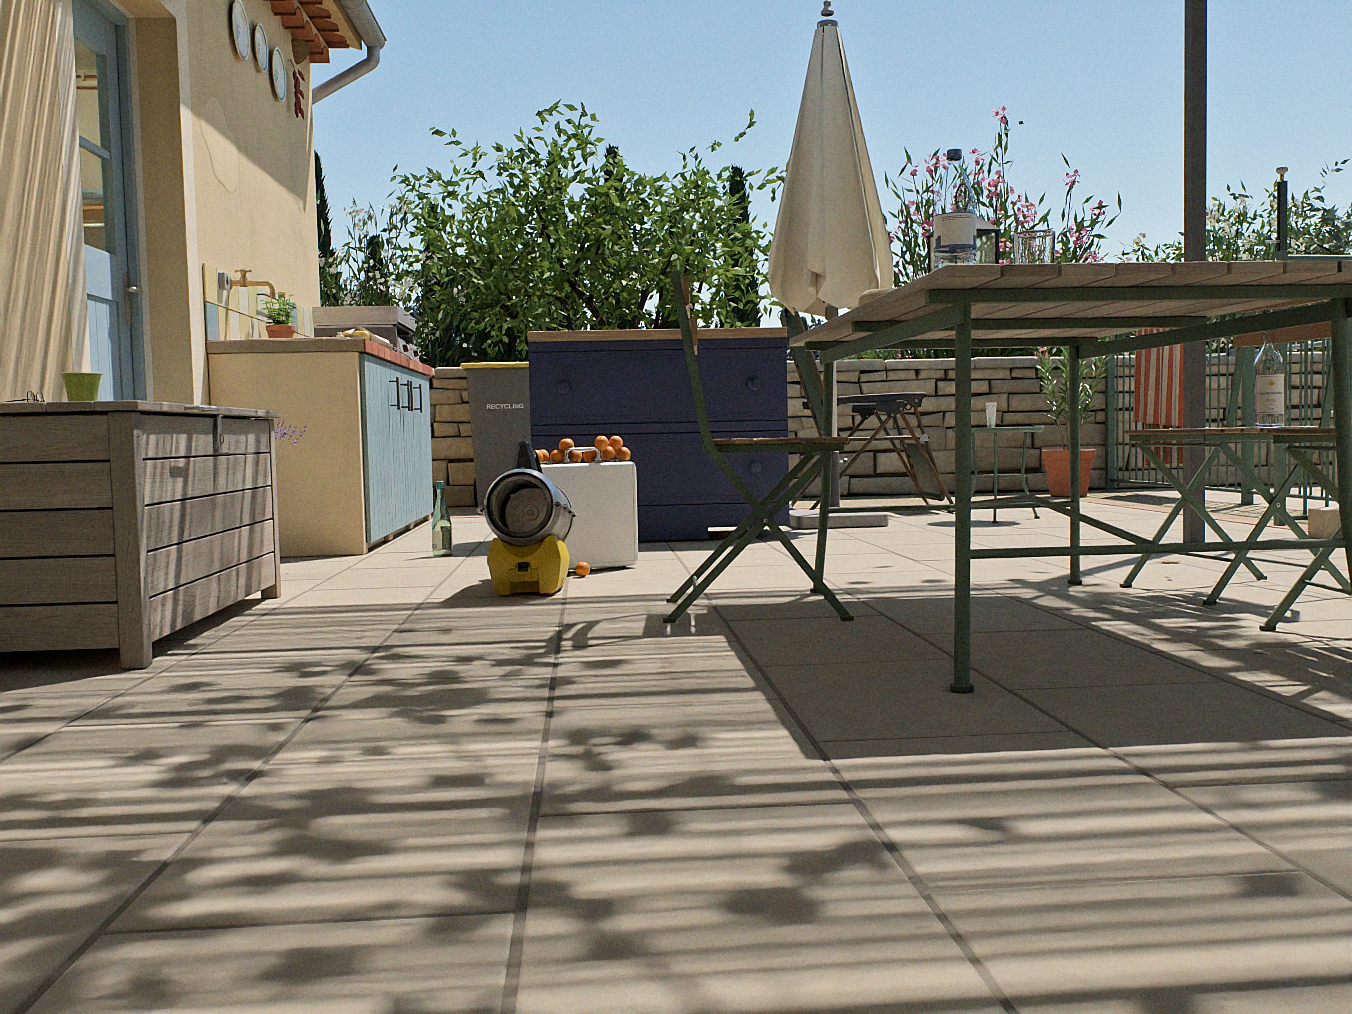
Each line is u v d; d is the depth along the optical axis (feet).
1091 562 13.730
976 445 28.385
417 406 21.448
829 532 18.477
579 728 6.478
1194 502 11.612
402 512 19.402
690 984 3.448
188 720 6.862
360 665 8.461
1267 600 10.532
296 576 14.034
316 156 140.107
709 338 17.206
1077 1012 3.232
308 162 22.459
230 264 17.306
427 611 10.986
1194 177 14.926
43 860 4.591
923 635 9.133
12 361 10.643
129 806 5.251
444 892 4.184
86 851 4.682
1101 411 28.583
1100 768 5.509
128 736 6.517
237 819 5.054
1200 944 3.634
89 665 8.664
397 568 14.704
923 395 21.527
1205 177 14.937
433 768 5.772
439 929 3.868
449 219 37.746
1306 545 7.424
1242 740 5.939
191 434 9.634
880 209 19.671
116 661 8.802
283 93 20.384
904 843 4.582
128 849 4.695
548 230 33.397
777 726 6.427
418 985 3.475
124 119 15.134
